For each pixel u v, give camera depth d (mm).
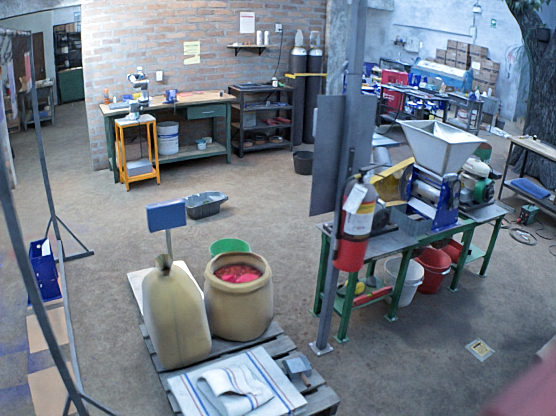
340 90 5977
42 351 2283
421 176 2451
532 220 4012
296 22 5200
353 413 2009
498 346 2392
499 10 8717
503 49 9126
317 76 5513
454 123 7344
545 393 272
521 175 4686
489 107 7676
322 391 2004
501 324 2584
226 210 4031
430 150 2249
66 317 2273
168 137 4774
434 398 2064
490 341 2440
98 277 3004
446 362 2303
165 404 2035
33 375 2096
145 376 2197
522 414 257
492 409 269
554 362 304
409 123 2393
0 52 8067
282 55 5376
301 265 3227
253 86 5029
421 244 2399
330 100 1667
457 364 2281
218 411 1813
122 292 2860
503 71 9398
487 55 9666
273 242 3522
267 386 1957
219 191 4062
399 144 6218
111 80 4509
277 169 5051
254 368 2058
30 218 3837
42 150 2669
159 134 4760
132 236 3556
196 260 3253
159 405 2026
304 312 2737
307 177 4847
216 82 5164
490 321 2619
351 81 1626
